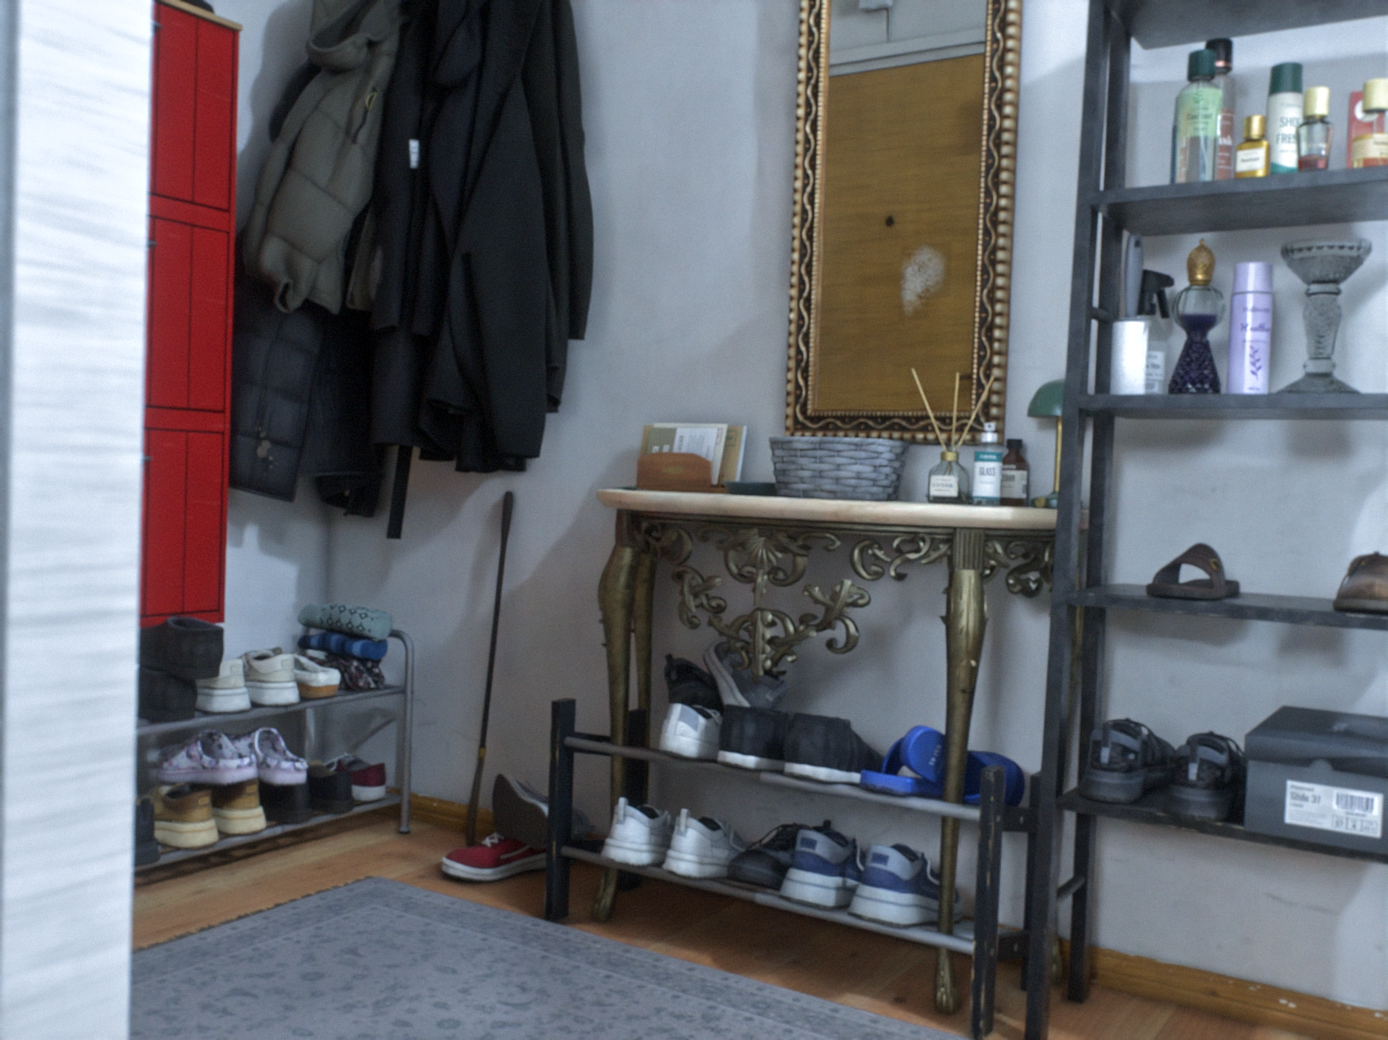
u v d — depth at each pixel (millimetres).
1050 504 1983
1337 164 1855
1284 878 1901
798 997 1930
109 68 748
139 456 777
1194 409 1705
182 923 2153
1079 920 1955
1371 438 1834
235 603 2799
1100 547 1925
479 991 1906
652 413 2505
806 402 2296
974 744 2157
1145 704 2006
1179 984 1971
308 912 2217
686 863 2073
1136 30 1871
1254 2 1749
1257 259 1914
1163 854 1993
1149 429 2000
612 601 2214
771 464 2363
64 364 735
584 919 2247
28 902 733
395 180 2585
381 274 2554
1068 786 2072
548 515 2647
